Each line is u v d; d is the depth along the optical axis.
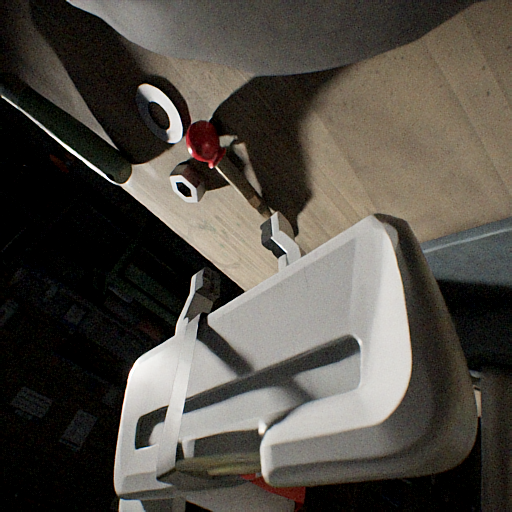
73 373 2.683
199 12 0.081
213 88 0.188
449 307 0.231
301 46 0.082
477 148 0.143
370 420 0.067
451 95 0.131
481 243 0.172
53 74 0.253
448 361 0.063
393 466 0.060
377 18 0.069
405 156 0.163
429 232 0.196
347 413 0.074
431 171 0.163
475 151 0.145
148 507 0.138
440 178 0.164
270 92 0.172
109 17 0.101
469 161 0.149
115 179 0.291
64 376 2.640
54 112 0.257
